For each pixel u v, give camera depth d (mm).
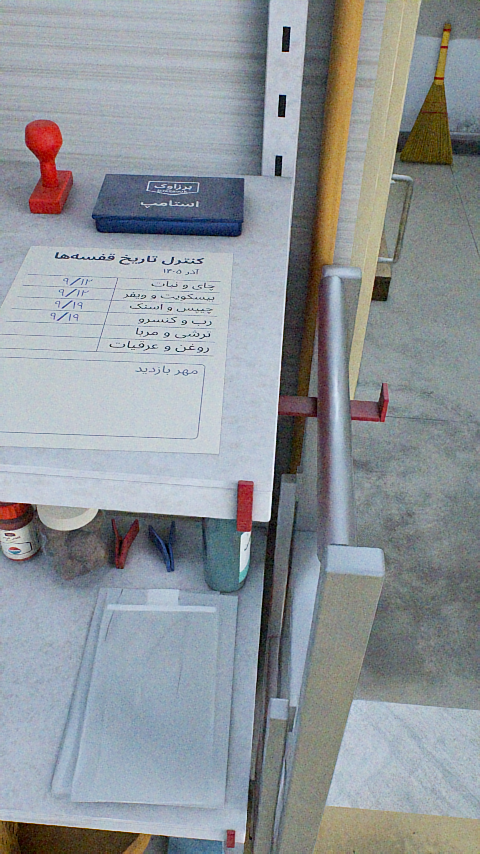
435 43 3926
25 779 711
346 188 664
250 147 646
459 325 2990
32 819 702
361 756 1677
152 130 642
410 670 1840
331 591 422
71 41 599
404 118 4197
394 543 2140
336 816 1580
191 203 560
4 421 395
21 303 480
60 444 383
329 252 679
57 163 669
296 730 550
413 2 822
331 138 608
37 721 754
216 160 656
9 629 832
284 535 843
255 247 545
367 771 1652
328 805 1596
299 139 638
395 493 2288
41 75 618
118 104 629
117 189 574
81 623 840
